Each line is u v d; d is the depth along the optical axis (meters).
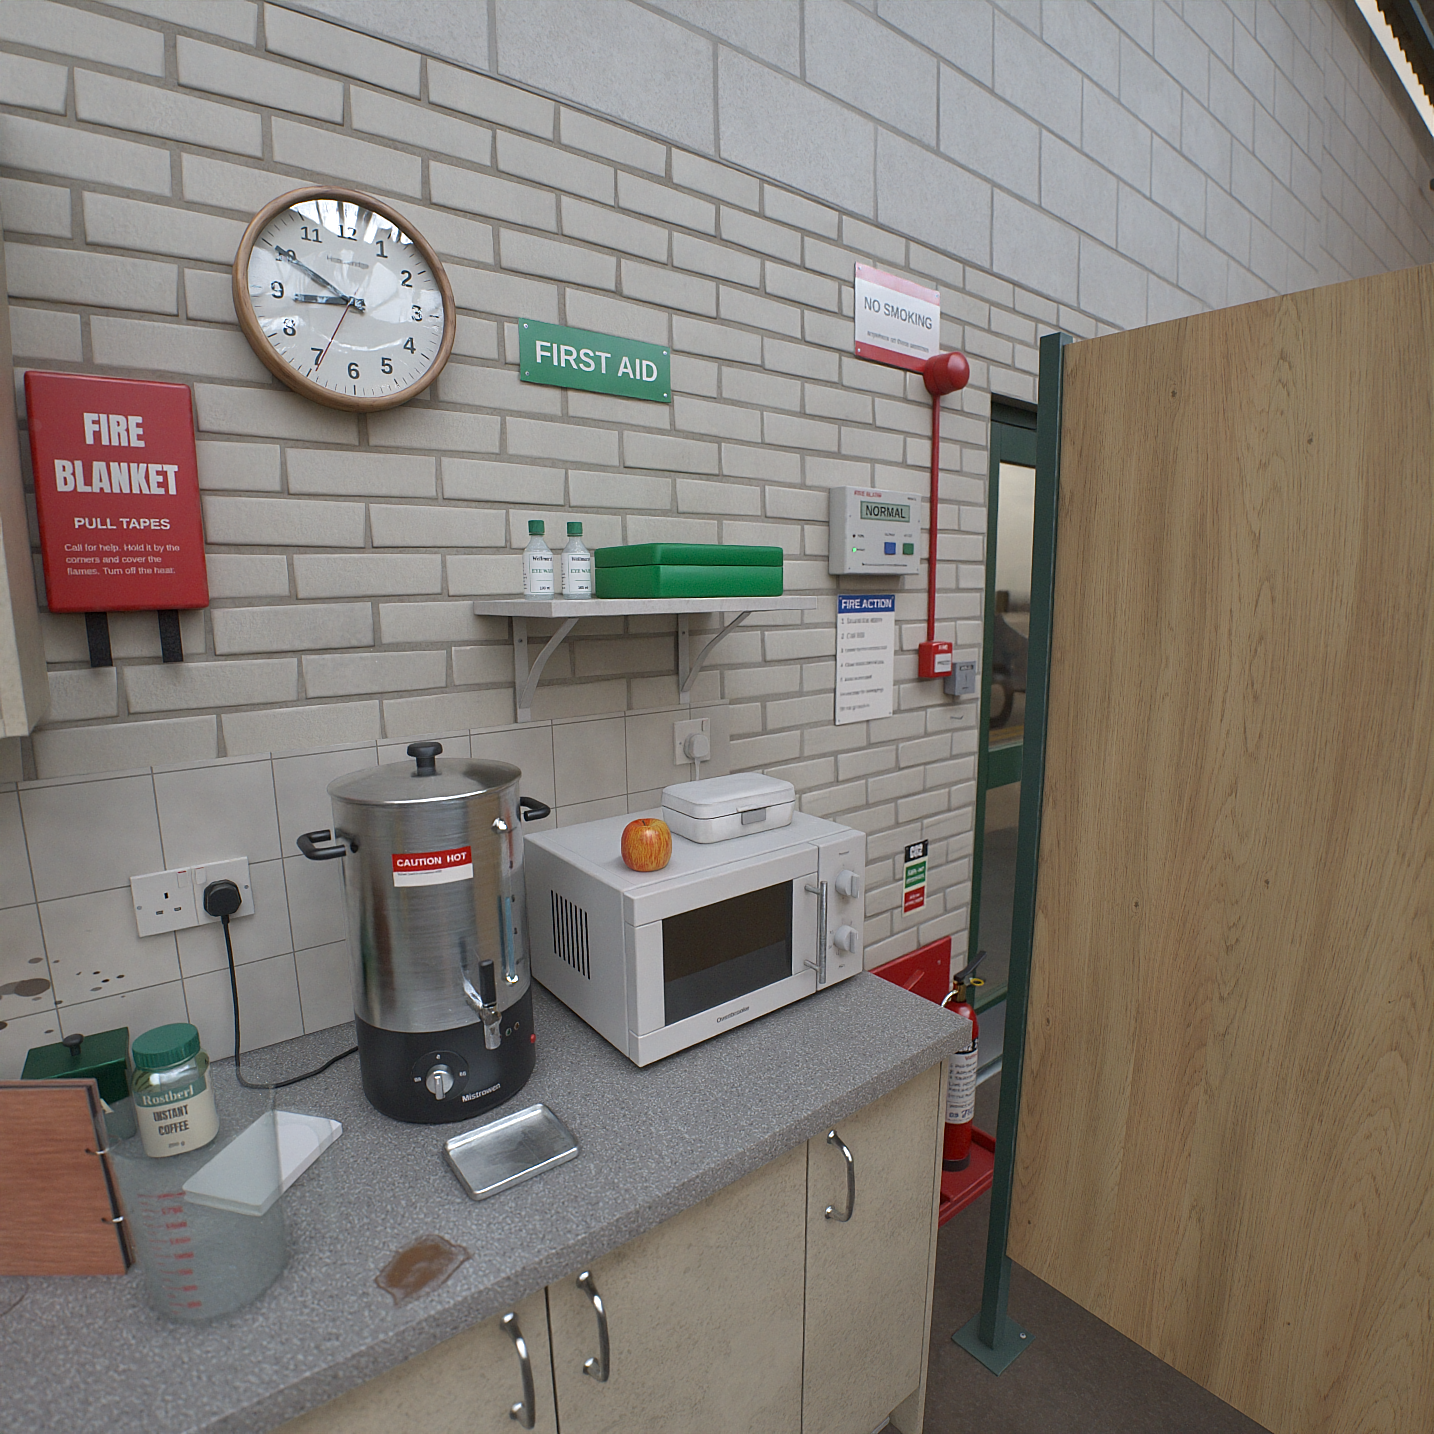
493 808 0.986
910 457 1.909
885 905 2.066
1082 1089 1.397
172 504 0.994
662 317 1.447
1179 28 2.499
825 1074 1.111
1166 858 1.241
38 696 0.828
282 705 1.146
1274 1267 1.158
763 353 1.603
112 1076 0.940
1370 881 1.023
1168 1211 1.288
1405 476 0.945
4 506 0.714
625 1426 0.953
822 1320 1.175
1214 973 1.198
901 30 1.723
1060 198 2.171
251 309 1.013
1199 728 1.181
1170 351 1.148
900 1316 1.311
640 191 1.386
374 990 0.973
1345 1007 1.059
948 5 1.805
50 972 0.997
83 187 0.920
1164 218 2.556
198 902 1.090
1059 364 1.277
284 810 1.155
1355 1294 1.069
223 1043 1.139
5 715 0.700
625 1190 0.892
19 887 0.967
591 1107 1.042
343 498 1.161
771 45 1.514
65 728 0.988
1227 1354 1.223
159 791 1.053
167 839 1.066
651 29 1.354
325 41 1.053
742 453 1.601
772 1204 1.067
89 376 0.922
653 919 1.088
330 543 1.155
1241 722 1.133
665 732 1.560
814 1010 1.285
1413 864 0.983
